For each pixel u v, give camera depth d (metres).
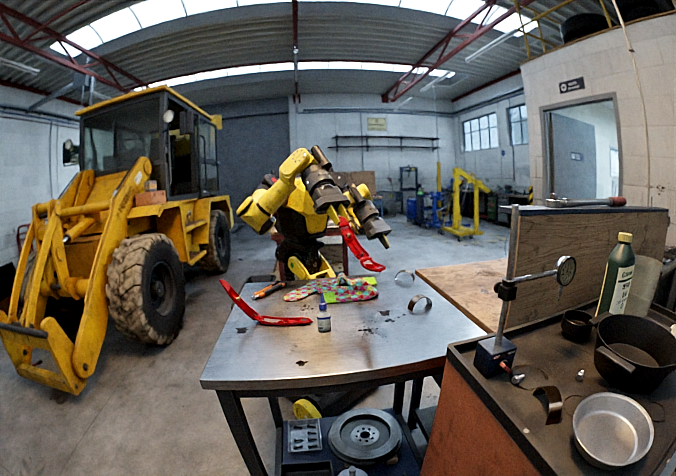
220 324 2.521
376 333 0.680
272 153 9.289
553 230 0.538
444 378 0.510
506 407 0.312
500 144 7.363
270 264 4.513
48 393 1.106
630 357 0.322
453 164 10.233
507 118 6.866
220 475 0.950
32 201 3.800
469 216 8.561
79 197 2.156
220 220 4.020
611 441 0.180
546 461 0.200
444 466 0.467
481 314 0.718
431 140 9.931
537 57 2.166
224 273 4.108
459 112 9.276
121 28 3.295
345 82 8.049
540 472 0.202
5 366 1.108
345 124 9.437
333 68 7.502
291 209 1.275
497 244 5.034
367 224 1.088
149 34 3.590
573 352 0.413
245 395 0.550
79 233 1.787
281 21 4.283
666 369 0.192
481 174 8.642
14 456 0.433
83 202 2.230
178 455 1.019
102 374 1.530
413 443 1.021
